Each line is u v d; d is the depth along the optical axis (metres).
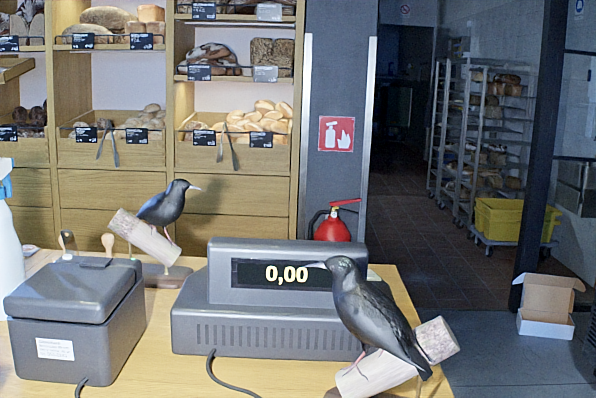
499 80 4.981
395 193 6.263
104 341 0.656
